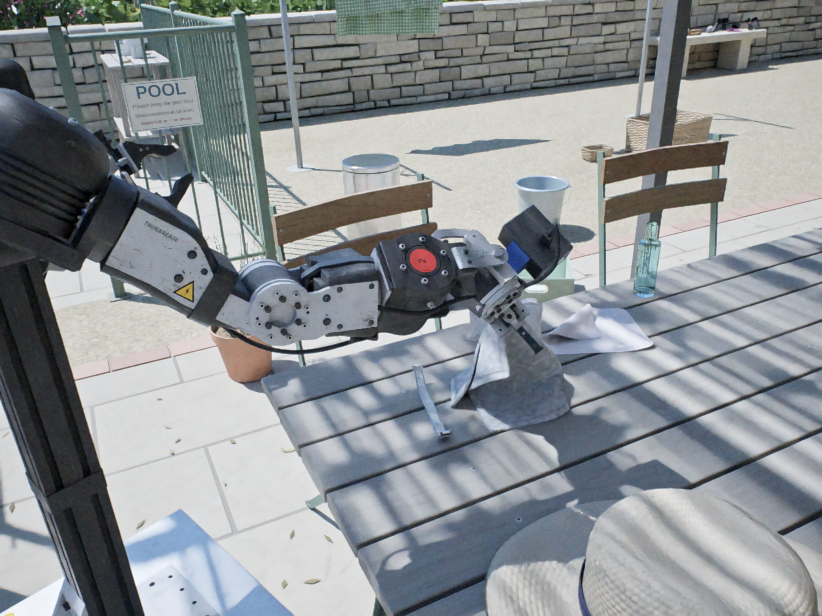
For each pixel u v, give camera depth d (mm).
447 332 1155
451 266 636
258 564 1664
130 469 2009
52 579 1647
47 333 681
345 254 639
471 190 4387
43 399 690
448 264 636
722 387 978
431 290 615
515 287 678
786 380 992
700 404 942
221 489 1916
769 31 9077
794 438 870
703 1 8389
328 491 818
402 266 616
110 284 3237
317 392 1004
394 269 615
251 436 2130
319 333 599
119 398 2352
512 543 702
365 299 607
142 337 2747
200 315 556
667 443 869
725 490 789
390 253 623
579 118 6284
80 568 778
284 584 1604
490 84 7545
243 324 576
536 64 7707
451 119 6455
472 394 977
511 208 4034
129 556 1083
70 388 707
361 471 842
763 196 4065
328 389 1010
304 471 1971
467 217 3918
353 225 3450
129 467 2017
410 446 883
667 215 3826
